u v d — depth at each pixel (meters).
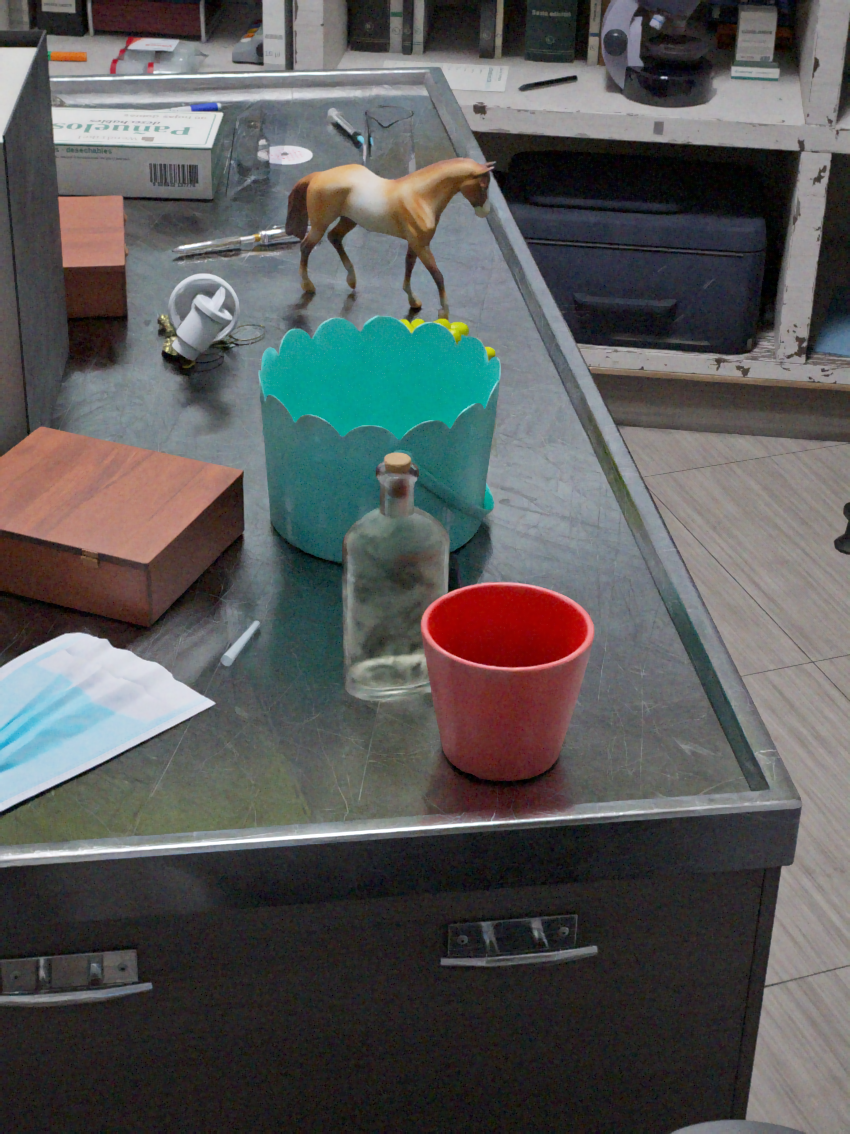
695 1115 1.447
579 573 1.554
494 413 1.559
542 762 1.325
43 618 1.483
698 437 3.684
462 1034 1.375
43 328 1.698
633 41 3.423
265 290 1.994
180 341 1.820
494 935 1.326
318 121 2.422
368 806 1.301
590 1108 1.428
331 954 1.322
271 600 1.508
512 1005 1.368
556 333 1.890
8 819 1.284
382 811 1.298
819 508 3.471
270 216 2.160
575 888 1.324
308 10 3.365
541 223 3.525
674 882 1.333
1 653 1.443
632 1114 1.437
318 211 1.932
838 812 2.759
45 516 1.498
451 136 2.378
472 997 1.359
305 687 1.414
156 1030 1.334
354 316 1.946
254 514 1.618
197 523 1.507
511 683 1.269
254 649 1.452
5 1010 1.307
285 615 1.491
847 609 3.198
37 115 1.666
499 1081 1.402
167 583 1.482
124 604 1.470
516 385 1.828
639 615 1.506
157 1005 1.323
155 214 2.158
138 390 1.800
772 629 3.144
